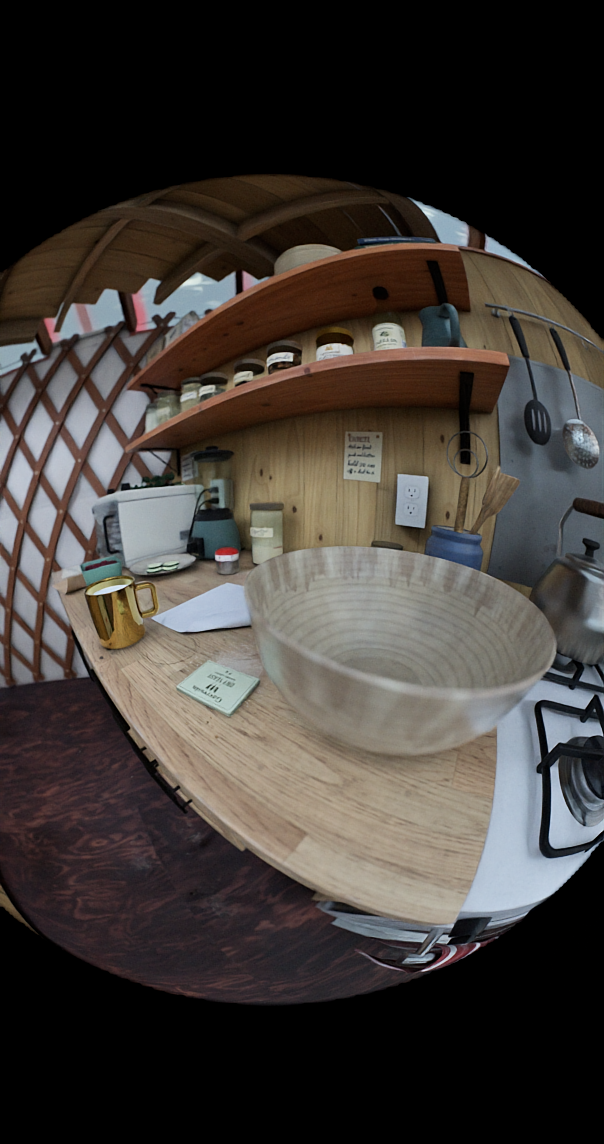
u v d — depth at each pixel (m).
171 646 0.341
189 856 0.537
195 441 0.871
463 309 0.206
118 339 0.760
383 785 0.146
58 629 1.278
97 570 0.495
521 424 0.274
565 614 0.192
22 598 1.113
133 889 0.349
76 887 0.253
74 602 0.482
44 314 0.330
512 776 0.117
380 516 0.575
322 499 0.660
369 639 0.313
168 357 0.570
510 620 0.175
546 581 0.243
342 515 0.639
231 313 0.386
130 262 0.275
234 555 0.628
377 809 0.128
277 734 0.207
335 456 0.593
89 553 1.180
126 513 0.651
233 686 0.260
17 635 1.148
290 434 0.648
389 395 0.389
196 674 0.277
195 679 0.268
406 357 0.236
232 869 0.507
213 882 0.448
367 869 0.085
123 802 0.700
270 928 0.281
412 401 0.392
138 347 0.838
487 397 0.258
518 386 0.236
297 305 0.357
